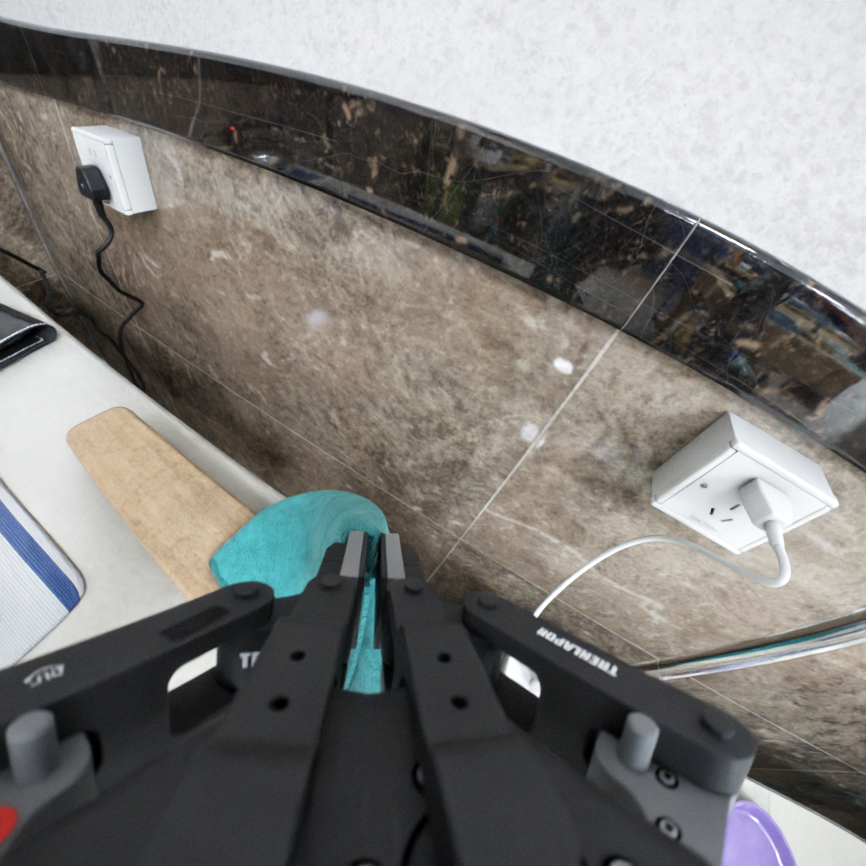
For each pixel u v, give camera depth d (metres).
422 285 0.291
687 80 0.154
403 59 0.209
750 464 0.206
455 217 0.234
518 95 0.195
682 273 0.189
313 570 0.167
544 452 0.339
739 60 0.139
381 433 0.455
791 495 0.202
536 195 0.202
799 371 0.186
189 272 0.447
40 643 0.156
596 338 0.248
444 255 0.265
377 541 0.116
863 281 0.163
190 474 0.209
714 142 0.165
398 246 0.279
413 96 0.221
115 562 0.193
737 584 0.317
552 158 0.187
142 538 0.177
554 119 0.194
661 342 0.218
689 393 0.237
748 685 0.405
